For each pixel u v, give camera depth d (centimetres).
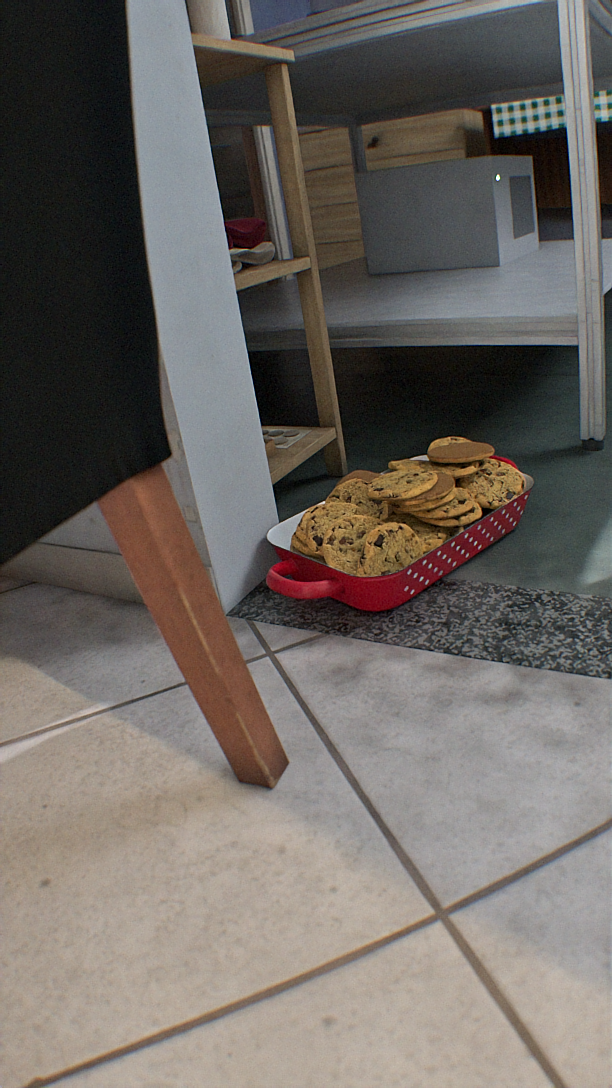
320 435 117.8
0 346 35.5
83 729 72.2
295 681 75.0
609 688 66.2
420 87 189.7
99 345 44.6
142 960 47.1
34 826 60.2
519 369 173.1
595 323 109.5
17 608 98.5
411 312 130.4
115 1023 42.7
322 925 48.3
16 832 59.7
